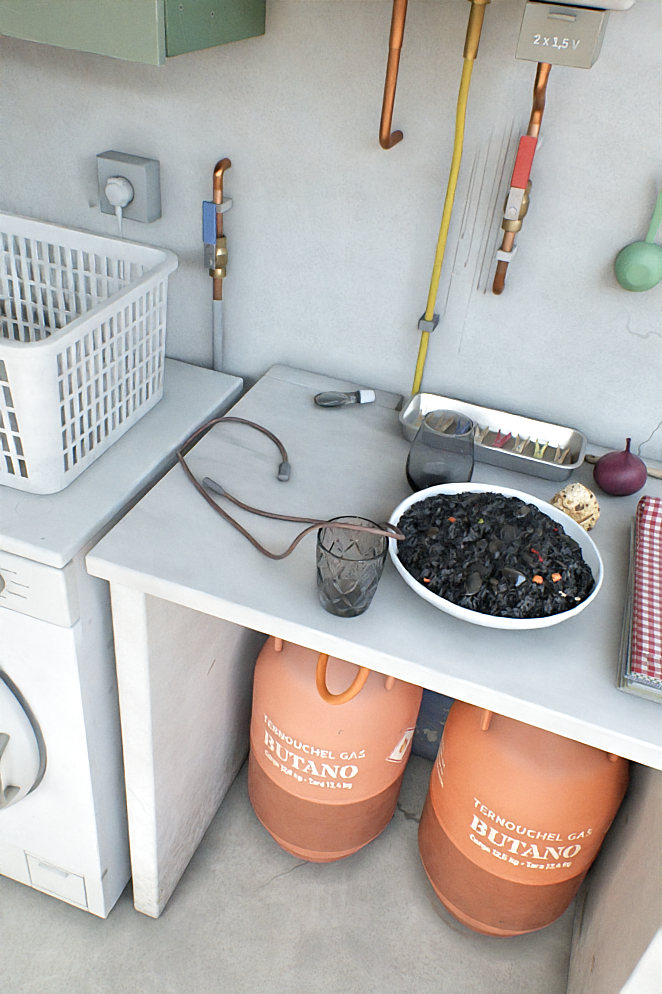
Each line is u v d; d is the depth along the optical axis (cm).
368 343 130.4
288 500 107.0
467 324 123.0
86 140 128.8
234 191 124.7
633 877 120.0
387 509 107.4
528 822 125.2
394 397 132.2
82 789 123.8
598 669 87.9
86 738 116.7
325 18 107.9
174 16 90.2
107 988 138.3
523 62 102.7
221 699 145.7
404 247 120.1
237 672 150.5
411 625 90.5
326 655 124.8
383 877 157.4
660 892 104.9
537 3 80.8
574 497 103.7
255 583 93.6
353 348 131.8
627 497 115.0
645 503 103.6
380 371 132.3
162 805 131.4
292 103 114.9
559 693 84.6
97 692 115.7
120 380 111.4
